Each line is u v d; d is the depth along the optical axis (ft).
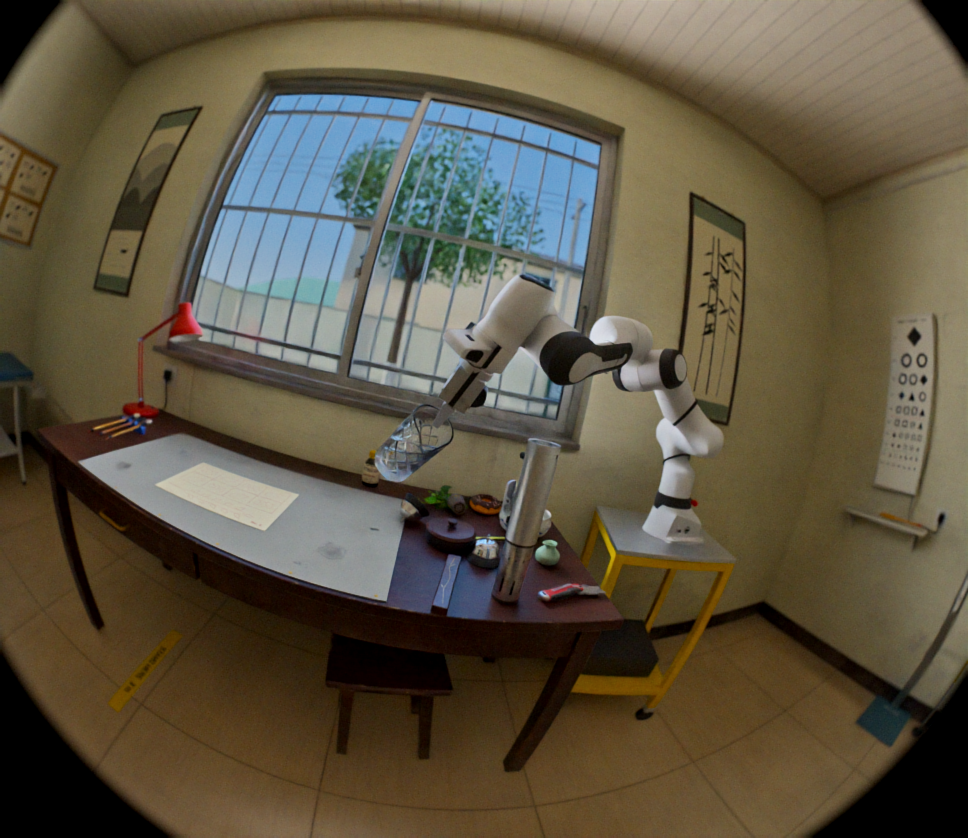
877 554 2.597
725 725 2.062
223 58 3.198
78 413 2.959
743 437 4.441
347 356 3.959
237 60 3.258
